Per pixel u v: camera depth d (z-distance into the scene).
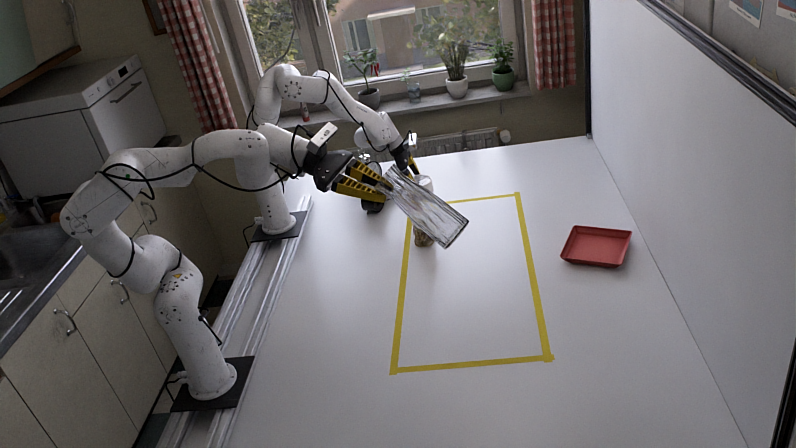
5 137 2.552
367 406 1.485
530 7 2.721
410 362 1.587
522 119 3.005
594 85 2.324
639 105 1.729
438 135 2.993
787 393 0.970
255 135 1.267
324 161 1.331
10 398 1.850
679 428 1.276
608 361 1.469
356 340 1.697
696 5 1.478
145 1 2.763
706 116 1.236
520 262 1.868
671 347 1.470
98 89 2.536
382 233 2.155
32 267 2.536
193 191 3.262
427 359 1.585
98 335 2.317
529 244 1.940
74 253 2.209
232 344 1.778
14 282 2.107
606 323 1.580
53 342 2.069
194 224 3.227
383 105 3.025
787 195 0.940
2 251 2.468
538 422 1.355
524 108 2.974
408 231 2.135
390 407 1.469
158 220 2.865
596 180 2.204
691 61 1.282
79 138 2.538
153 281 1.376
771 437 1.095
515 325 1.635
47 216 2.702
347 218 2.290
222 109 2.849
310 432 1.446
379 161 3.071
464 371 1.526
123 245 1.337
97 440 2.231
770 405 1.085
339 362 1.634
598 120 2.329
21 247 2.491
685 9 1.552
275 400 1.556
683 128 1.384
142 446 2.573
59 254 2.227
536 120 3.004
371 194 1.307
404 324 1.719
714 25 1.390
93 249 1.313
